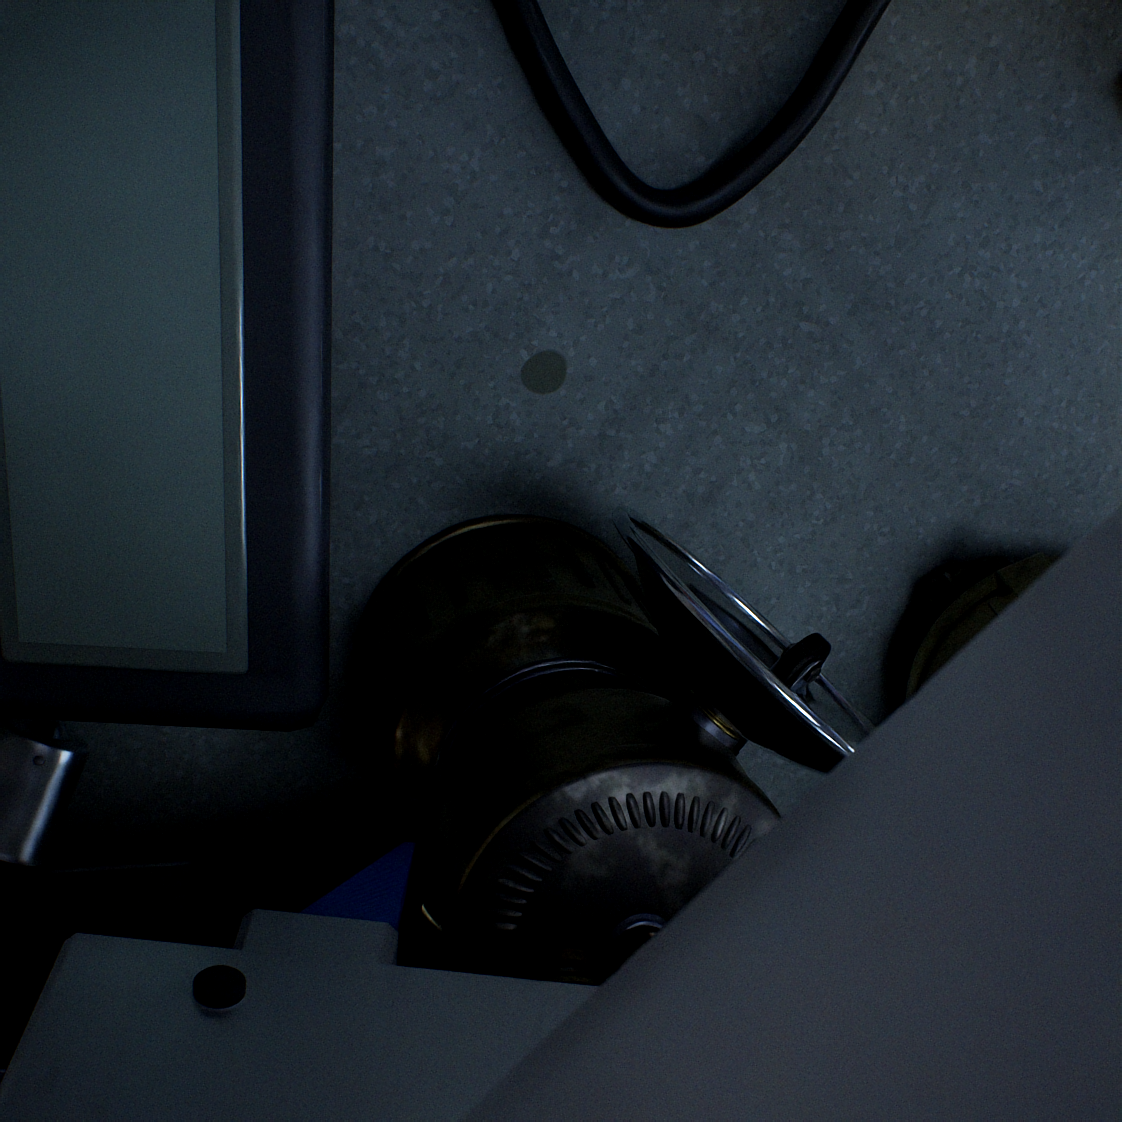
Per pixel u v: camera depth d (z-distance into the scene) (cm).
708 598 29.3
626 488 32.8
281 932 23.3
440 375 30.9
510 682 28.4
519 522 32.2
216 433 23.8
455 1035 21.1
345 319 30.0
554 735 25.6
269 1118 19.6
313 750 33.3
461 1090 20.3
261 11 21.7
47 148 22.1
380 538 31.9
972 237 32.5
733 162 30.1
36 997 33.0
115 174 22.3
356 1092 20.1
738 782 25.2
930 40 30.7
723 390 32.4
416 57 28.5
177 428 23.8
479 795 25.5
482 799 25.4
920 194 31.8
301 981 21.5
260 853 34.0
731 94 30.1
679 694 29.9
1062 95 31.7
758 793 25.4
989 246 32.6
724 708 25.8
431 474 31.6
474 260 30.2
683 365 32.0
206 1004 20.9
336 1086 20.1
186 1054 20.2
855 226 31.8
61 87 21.8
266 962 21.7
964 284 32.8
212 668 25.3
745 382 32.5
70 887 32.9
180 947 21.7
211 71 21.9
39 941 33.0
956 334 33.2
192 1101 19.6
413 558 32.0
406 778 29.3
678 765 24.8
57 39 21.6
